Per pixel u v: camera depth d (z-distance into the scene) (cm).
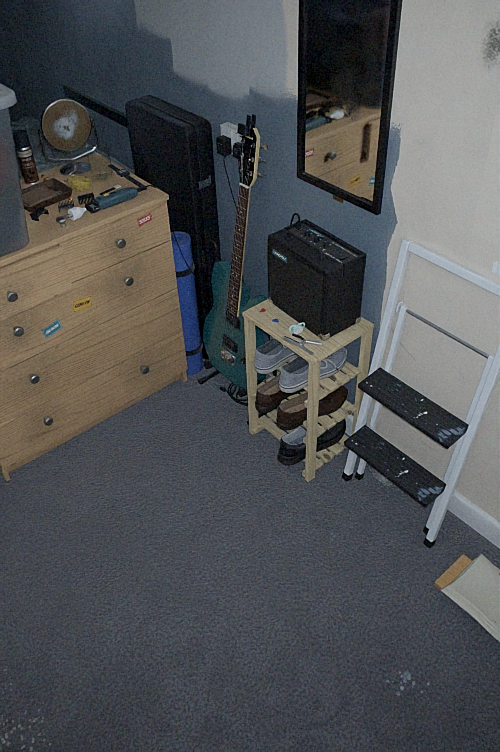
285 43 185.7
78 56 282.1
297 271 195.7
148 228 220.5
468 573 201.6
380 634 190.7
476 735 169.3
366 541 214.3
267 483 233.3
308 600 199.5
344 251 193.9
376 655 186.2
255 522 221.2
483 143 151.9
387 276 196.7
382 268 196.8
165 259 232.1
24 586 205.9
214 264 239.7
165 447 247.5
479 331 178.6
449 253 174.5
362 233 196.6
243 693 179.6
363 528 218.0
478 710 174.0
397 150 172.3
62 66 297.9
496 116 146.3
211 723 174.0
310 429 215.4
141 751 169.3
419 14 149.4
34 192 217.3
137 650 189.5
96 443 250.1
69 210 204.5
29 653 189.7
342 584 203.1
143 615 197.6
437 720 172.5
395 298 191.1
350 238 201.7
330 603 198.5
